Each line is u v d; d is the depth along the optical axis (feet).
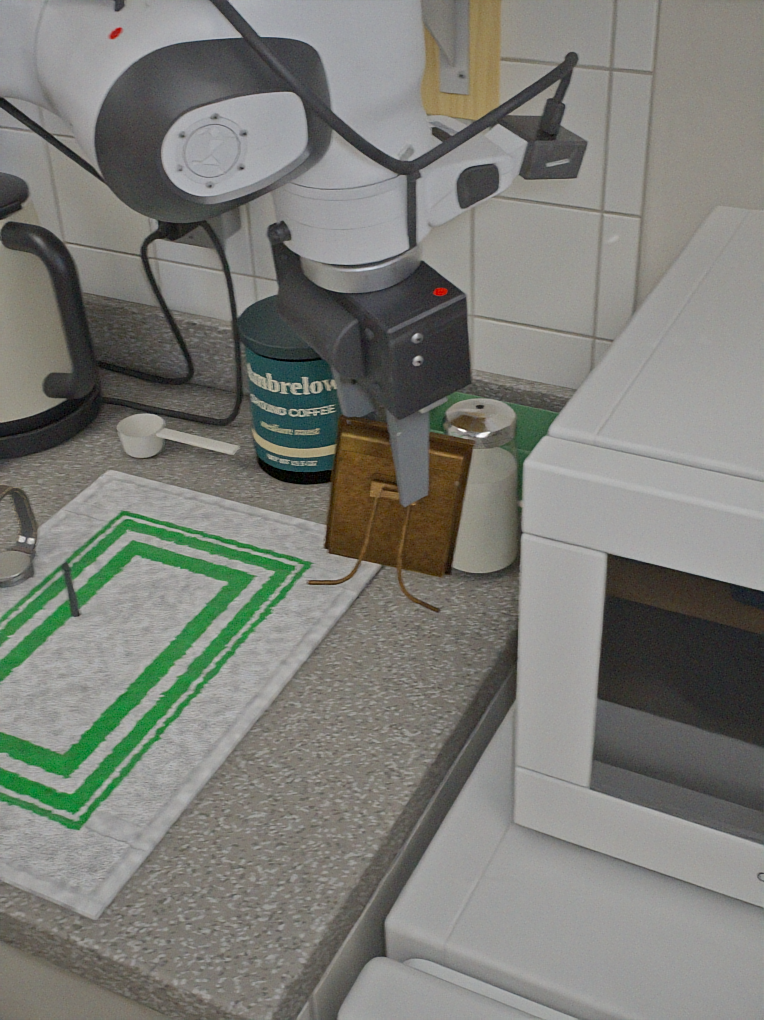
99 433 4.001
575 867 2.513
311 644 3.118
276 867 2.582
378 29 1.989
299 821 2.679
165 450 3.904
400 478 2.676
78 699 2.990
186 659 3.091
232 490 3.710
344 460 2.787
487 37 3.223
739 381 2.250
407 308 2.300
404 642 3.133
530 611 2.236
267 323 3.580
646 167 3.284
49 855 2.612
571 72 2.404
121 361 4.330
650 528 2.034
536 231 3.503
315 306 2.415
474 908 2.443
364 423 2.783
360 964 2.687
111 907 2.517
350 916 2.567
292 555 3.418
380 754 2.828
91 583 3.351
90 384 3.772
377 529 2.853
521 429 3.678
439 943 2.389
